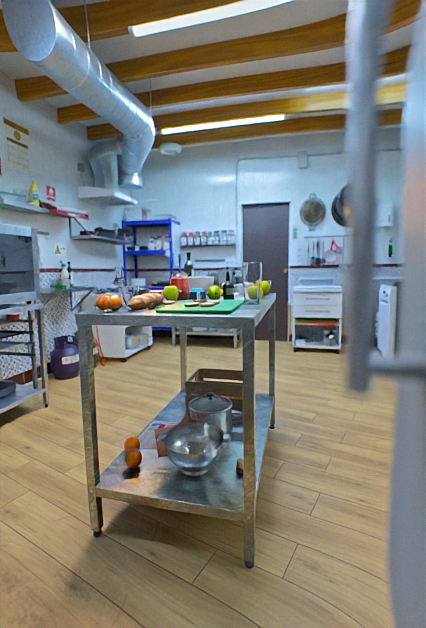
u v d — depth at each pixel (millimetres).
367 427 2347
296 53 2573
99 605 1116
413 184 284
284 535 1398
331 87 3397
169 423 1931
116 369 3853
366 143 246
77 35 2151
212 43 2677
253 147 4898
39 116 3441
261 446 1666
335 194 4693
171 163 5216
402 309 314
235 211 5052
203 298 1726
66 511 1555
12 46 2504
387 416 2511
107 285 4766
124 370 3806
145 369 3823
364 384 266
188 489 1348
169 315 1204
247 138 4831
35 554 1319
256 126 4288
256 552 1314
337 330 4554
